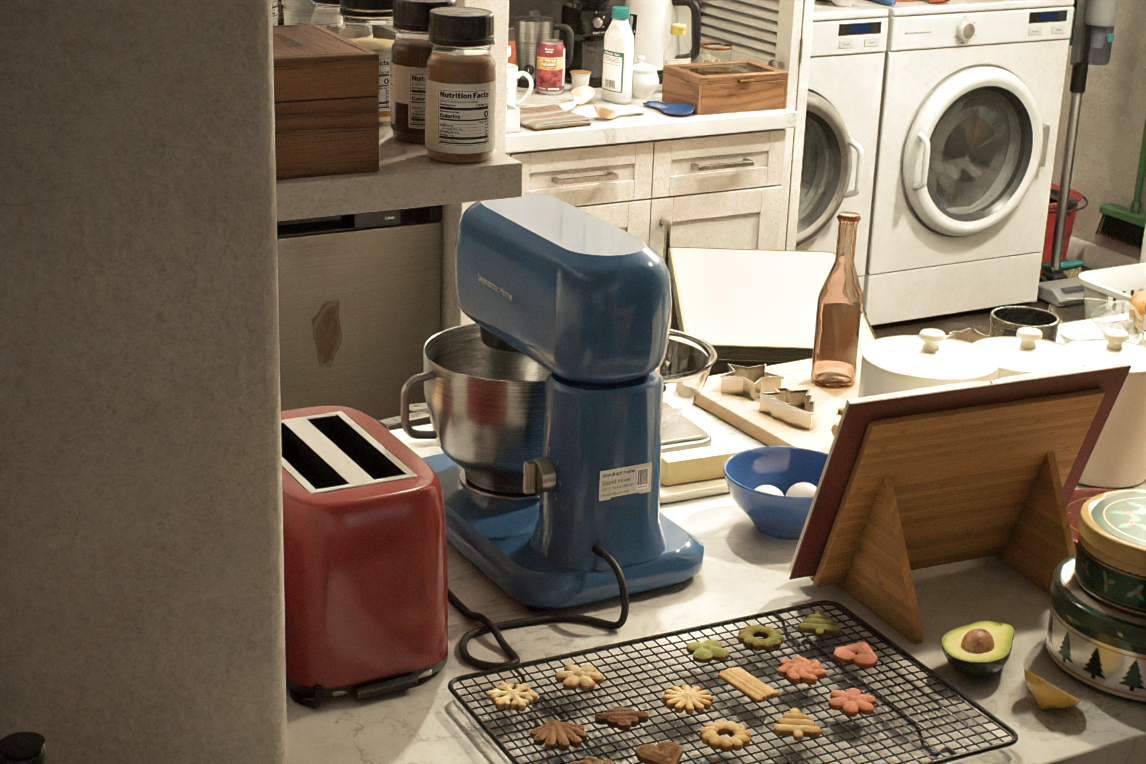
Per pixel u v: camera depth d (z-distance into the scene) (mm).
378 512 1680
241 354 1405
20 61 1261
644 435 1884
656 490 1923
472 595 1929
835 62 5383
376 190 1529
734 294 3867
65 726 1431
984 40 5616
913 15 5481
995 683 1791
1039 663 1833
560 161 4081
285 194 1492
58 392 1346
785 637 1865
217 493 1431
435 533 1715
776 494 2085
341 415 1865
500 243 1930
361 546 1676
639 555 1920
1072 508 2151
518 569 1898
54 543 1380
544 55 4367
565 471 1879
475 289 1989
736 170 4314
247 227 1376
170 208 1343
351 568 1677
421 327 4046
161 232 1345
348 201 1521
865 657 1776
